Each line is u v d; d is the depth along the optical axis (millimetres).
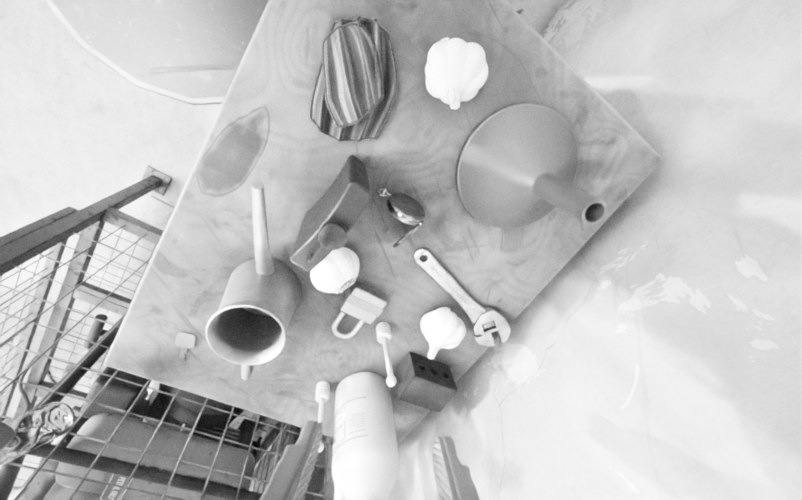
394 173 418
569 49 873
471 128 407
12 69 943
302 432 228
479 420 549
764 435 287
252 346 412
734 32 494
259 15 758
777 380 296
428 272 476
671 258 419
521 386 513
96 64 962
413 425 622
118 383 718
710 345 346
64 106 995
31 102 981
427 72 347
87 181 1089
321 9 339
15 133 1009
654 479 334
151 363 494
